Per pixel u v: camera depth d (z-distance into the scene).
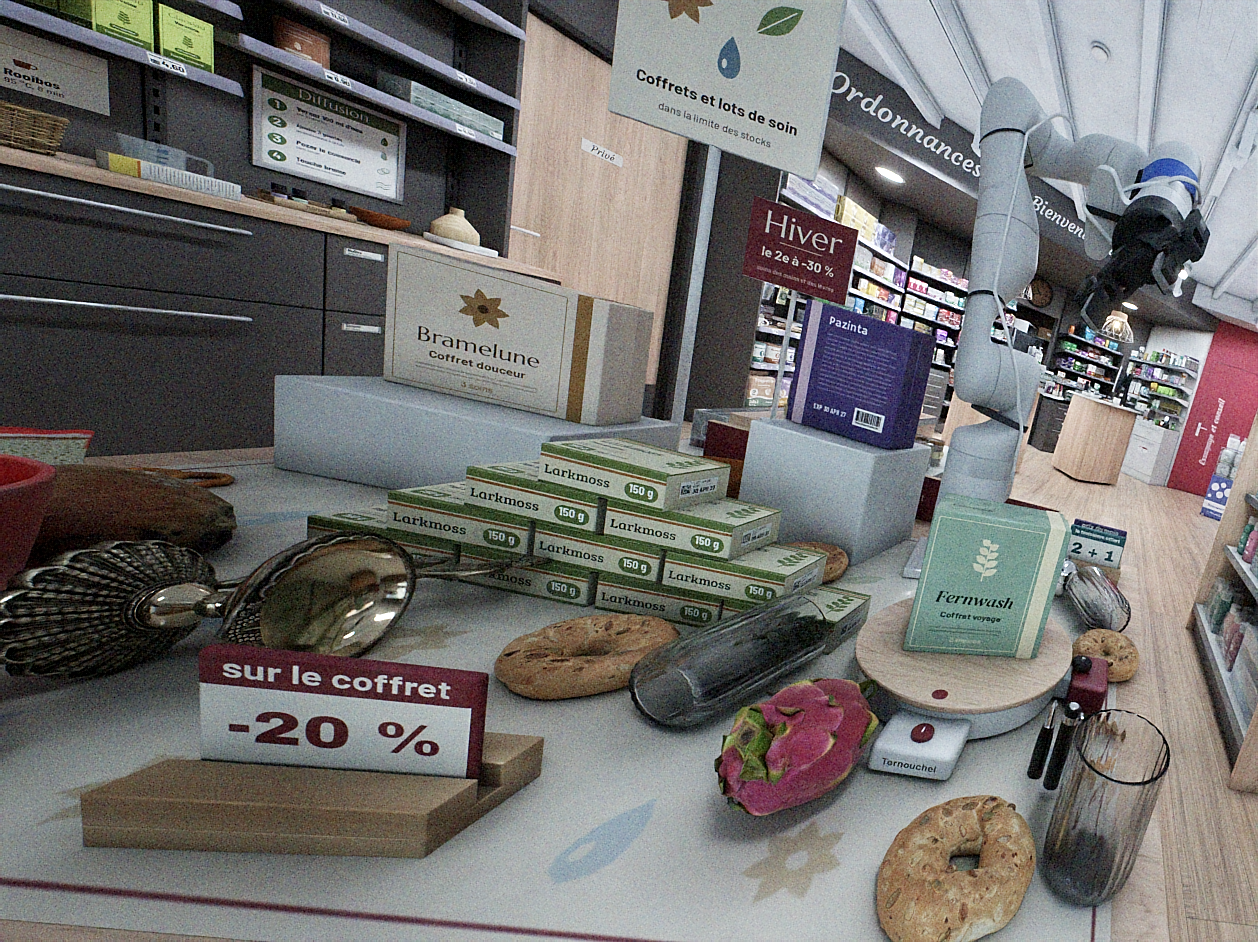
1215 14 2.030
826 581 0.545
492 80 1.908
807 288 1.392
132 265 1.193
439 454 0.475
